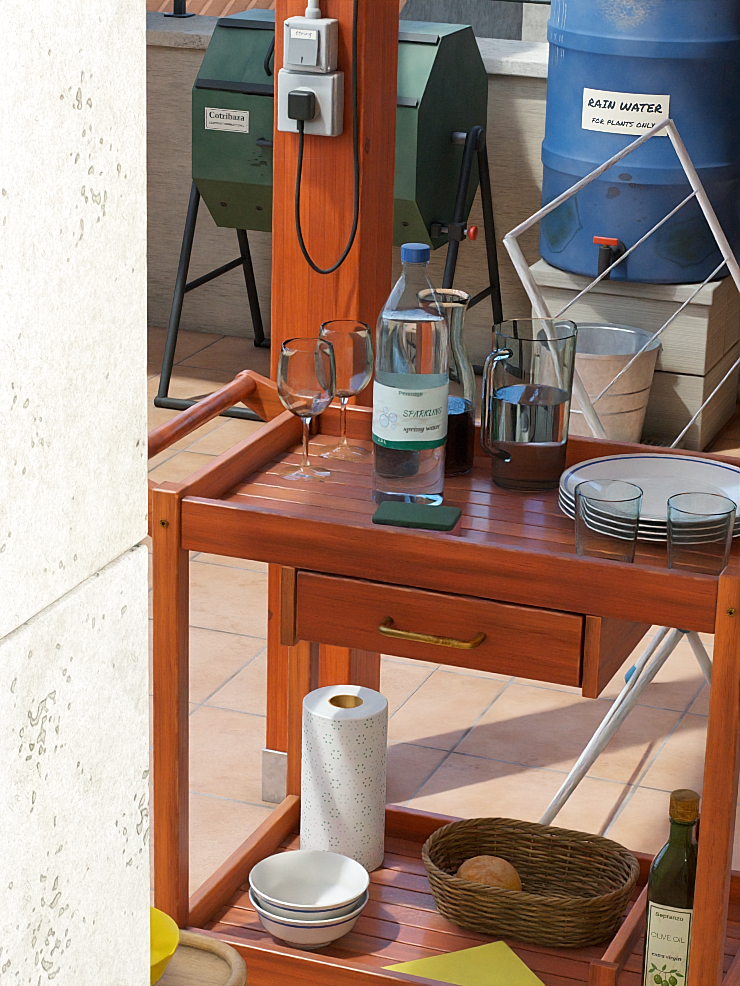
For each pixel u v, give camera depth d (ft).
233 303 21.339
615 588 8.691
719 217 18.086
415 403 9.363
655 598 8.646
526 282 10.489
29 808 3.021
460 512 9.257
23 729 2.976
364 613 9.081
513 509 9.624
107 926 3.290
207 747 13.355
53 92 2.821
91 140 2.927
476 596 8.936
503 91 19.881
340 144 11.513
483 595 8.888
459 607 8.930
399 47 18.347
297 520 9.074
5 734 2.933
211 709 13.837
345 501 9.653
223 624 15.056
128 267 3.070
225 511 9.174
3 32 2.693
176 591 9.336
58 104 2.836
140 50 3.016
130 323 3.098
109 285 3.027
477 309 20.528
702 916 8.930
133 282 3.089
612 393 17.642
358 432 10.421
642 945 10.076
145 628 3.271
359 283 11.700
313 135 11.549
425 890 10.483
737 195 18.186
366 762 10.429
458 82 18.801
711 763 8.735
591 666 8.815
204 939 6.338
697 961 8.993
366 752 10.413
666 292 18.167
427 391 9.360
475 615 8.916
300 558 9.117
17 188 2.773
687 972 9.304
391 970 9.575
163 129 21.086
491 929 10.110
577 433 17.803
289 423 10.260
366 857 10.584
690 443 18.519
